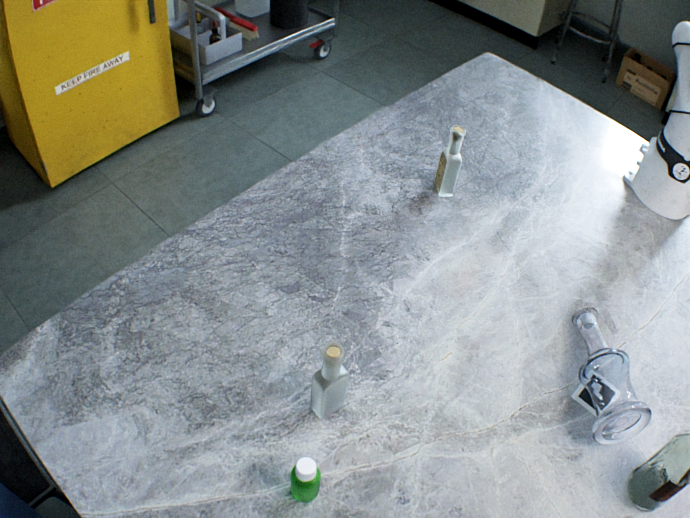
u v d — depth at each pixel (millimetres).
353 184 980
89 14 1586
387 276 852
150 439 659
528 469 661
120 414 677
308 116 2279
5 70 1589
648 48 2784
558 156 1081
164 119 2126
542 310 827
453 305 824
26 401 671
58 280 1664
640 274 888
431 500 632
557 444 684
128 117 1981
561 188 1016
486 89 1222
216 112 2270
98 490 607
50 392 685
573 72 2747
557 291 853
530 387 739
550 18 2762
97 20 1625
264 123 2231
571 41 3014
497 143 1090
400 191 976
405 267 865
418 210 948
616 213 984
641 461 664
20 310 1578
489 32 2946
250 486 632
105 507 594
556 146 1103
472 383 740
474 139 1092
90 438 650
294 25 2365
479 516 620
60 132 1776
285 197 948
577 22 3049
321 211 932
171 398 699
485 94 1207
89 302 784
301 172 992
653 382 748
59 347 731
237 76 2456
